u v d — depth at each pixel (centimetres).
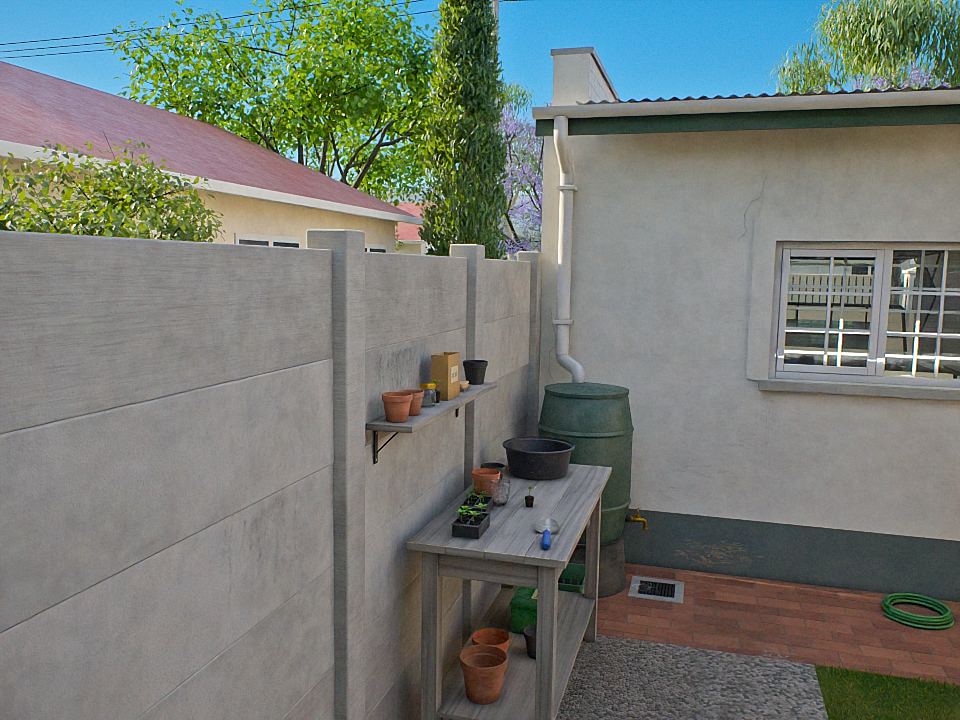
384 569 271.9
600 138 467.0
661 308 467.7
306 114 1462.6
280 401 198.8
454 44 1290.2
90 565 138.8
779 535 462.1
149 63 1580.4
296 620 212.7
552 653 267.7
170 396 157.8
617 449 430.3
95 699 141.9
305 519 215.0
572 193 467.2
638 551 486.4
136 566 150.6
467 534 278.8
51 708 132.1
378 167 2068.3
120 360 143.8
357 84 1532.5
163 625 159.2
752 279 450.7
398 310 272.8
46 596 129.7
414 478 296.3
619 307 474.5
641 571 476.2
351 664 237.9
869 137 427.5
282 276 197.2
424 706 283.4
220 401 174.0
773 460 459.3
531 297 475.1
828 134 432.9
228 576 180.6
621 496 436.4
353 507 233.9
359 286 230.6
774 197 443.9
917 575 443.6
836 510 452.6
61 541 132.2
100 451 139.8
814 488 454.6
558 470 357.7
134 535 149.3
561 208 467.6
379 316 257.1
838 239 436.0
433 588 277.4
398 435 278.4
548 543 268.1
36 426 126.5
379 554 266.9
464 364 334.8
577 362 462.0
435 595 277.5
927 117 397.0
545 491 339.1
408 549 274.1
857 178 431.2
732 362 459.8
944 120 395.1
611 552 439.8
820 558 457.1
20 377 122.9
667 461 476.4
